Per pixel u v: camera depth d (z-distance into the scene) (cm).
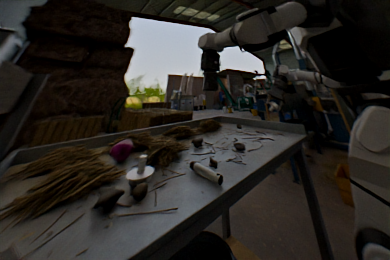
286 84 91.9
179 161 50.0
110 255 20.9
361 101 47.2
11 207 28.2
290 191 154.6
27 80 53.1
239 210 131.3
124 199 32.2
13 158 50.1
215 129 90.1
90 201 31.8
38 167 42.8
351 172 42.4
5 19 369.1
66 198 33.0
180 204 30.2
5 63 33.1
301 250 96.7
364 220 38.5
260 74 1662.4
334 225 114.1
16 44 468.6
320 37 54.3
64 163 44.5
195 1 889.5
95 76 398.3
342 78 48.9
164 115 116.7
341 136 269.5
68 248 22.0
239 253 75.4
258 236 107.0
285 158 60.4
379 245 34.5
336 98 157.3
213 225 117.0
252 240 104.2
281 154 54.8
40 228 25.5
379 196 38.0
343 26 50.2
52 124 235.6
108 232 24.4
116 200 30.2
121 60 453.9
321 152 248.6
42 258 20.7
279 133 80.2
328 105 300.3
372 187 39.3
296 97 267.5
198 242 58.9
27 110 54.0
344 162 213.8
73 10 414.0
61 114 291.0
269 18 39.4
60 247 22.2
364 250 35.3
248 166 45.2
